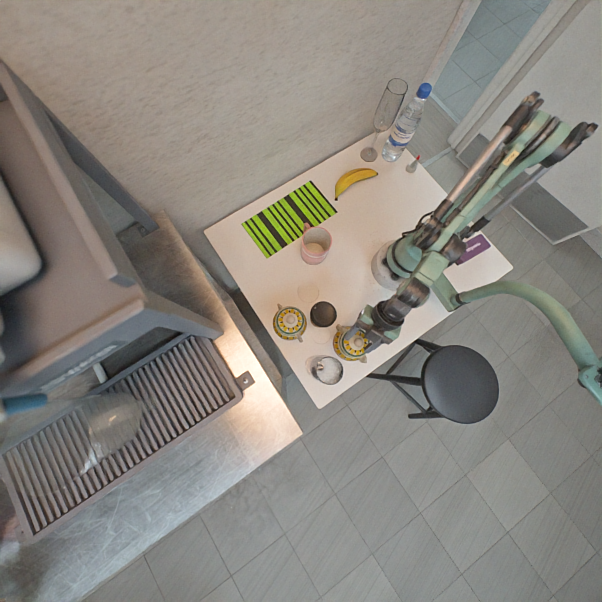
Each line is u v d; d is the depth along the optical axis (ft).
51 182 0.884
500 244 5.145
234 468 1.585
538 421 4.415
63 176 0.778
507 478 4.216
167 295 1.824
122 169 1.574
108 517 1.521
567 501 4.151
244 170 2.199
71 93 1.145
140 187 1.754
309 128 2.222
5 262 0.683
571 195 4.406
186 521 4.043
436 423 4.393
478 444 4.326
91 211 0.807
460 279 2.422
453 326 4.774
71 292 0.798
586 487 4.198
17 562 1.468
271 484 4.166
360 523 4.057
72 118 1.223
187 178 1.920
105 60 1.118
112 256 0.745
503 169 1.263
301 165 2.616
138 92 1.287
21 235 0.752
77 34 1.009
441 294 2.088
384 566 3.935
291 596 3.841
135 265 1.872
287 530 4.028
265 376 1.707
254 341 4.025
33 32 0.944
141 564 3.911
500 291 1.611
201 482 1.566
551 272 5.022
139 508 1.533
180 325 1.105
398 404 4.455
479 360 3.192
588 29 3.250
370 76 2.115
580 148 3.966
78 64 1.081
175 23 1.147
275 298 2.365
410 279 1.314
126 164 1.562
